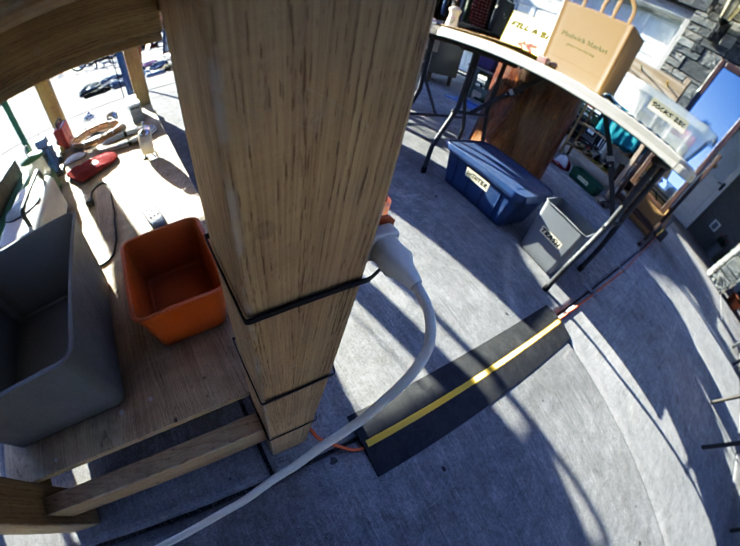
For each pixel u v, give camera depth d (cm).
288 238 13.7
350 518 62.4
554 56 49.0
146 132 83.1
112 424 49.7
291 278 16.6
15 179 97.6
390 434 69.6
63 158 105.8
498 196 100.5
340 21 5.5
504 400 74.1
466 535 59.0
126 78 132.9
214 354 55.9
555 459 65.5
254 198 10.9
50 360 55.1
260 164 9.7
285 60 6.4
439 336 83.3
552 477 63.4
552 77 44.4
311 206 12.5
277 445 59.2
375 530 61.0
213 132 8.4
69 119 209.1
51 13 14.1
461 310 87.8
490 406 73.4
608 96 35.2
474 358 79.4
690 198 166.7
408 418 71.3
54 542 57.2
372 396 75.2
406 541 59.5
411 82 8.1
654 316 93.5
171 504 63.5
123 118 124.8
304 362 28.1
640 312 93.7
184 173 86.5
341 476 66.7
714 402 64.2
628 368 78.6
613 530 53.2
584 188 152.7
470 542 58.2
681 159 23.9
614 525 53.9
